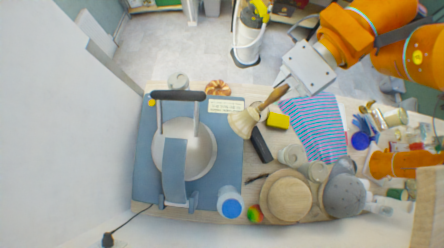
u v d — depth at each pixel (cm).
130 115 63.5
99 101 43.3
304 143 62.0
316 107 65.2
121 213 56.0
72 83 31.6
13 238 14.1
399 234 32.1
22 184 18.7
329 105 65.4
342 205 42.1
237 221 57.0
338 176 49.2
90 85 38.4
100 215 43.2
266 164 61.1
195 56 172.2
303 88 27.7
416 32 11.5
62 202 28.7
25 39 16.6
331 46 21.8
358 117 63.1
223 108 54.9
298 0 145.8
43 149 24.5
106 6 139.3
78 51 31.4
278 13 153.3
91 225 38.2
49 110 25.7
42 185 23.6
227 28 180.4
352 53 19.0
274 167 60.9
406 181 55.0
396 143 60.8
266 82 165.9
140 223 50.7
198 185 50.2
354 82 168.1
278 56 172.7
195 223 58.0
